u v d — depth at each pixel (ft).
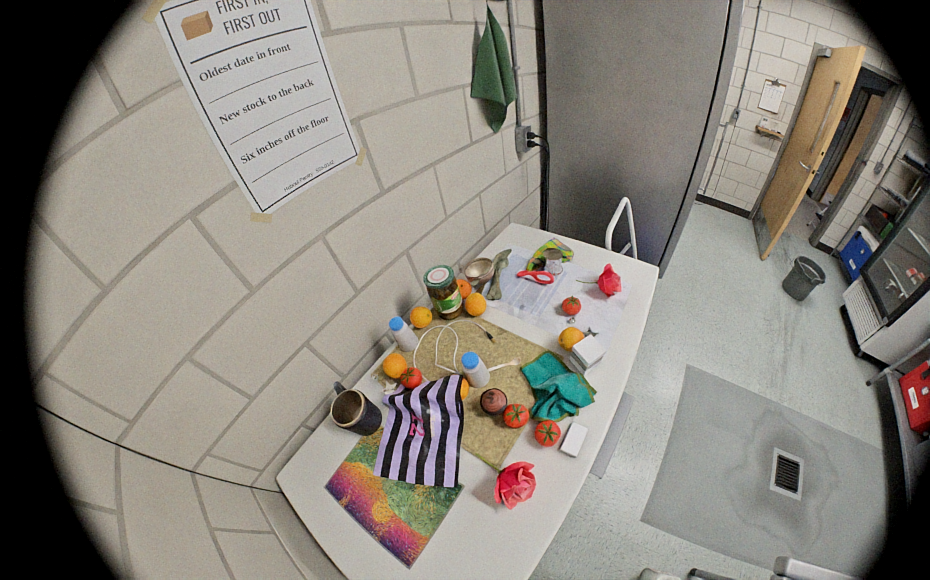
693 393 4.251
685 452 3.595
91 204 0.470
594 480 3.642
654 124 2.821
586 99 3.101
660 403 4.285
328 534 1.378
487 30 1.941
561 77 3.043
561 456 1.679
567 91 3.156
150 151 0.654
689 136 2.643
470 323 2.554
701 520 2.797
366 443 1.864
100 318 0.614
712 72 1.938
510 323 2.514
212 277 1.187
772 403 3.666
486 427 1.880
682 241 7.227
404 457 1.759
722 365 4.487
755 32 3.717
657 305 5.773
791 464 2.815
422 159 2.318
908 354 1.970
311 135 1.405
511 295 2.747
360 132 1.703
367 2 1.171
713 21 1.526
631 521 3.093
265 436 1.790
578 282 2.759
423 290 3.092
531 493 1.496
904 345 2.255
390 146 1.974
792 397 3.599
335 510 1.505
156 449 0.942
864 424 2.550
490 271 2.747
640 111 2.809
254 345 1.564
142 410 0.868
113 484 0.504
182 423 1.126
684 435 3.790
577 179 4.133
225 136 0.965
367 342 2.597
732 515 2.678
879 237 3.467
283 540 1.430
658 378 4.614
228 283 1.291
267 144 1.195
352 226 1.996
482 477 1.647
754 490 2.803
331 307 2.094
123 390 0.753
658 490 3.304
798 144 4.491
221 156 0.995
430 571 1.231
